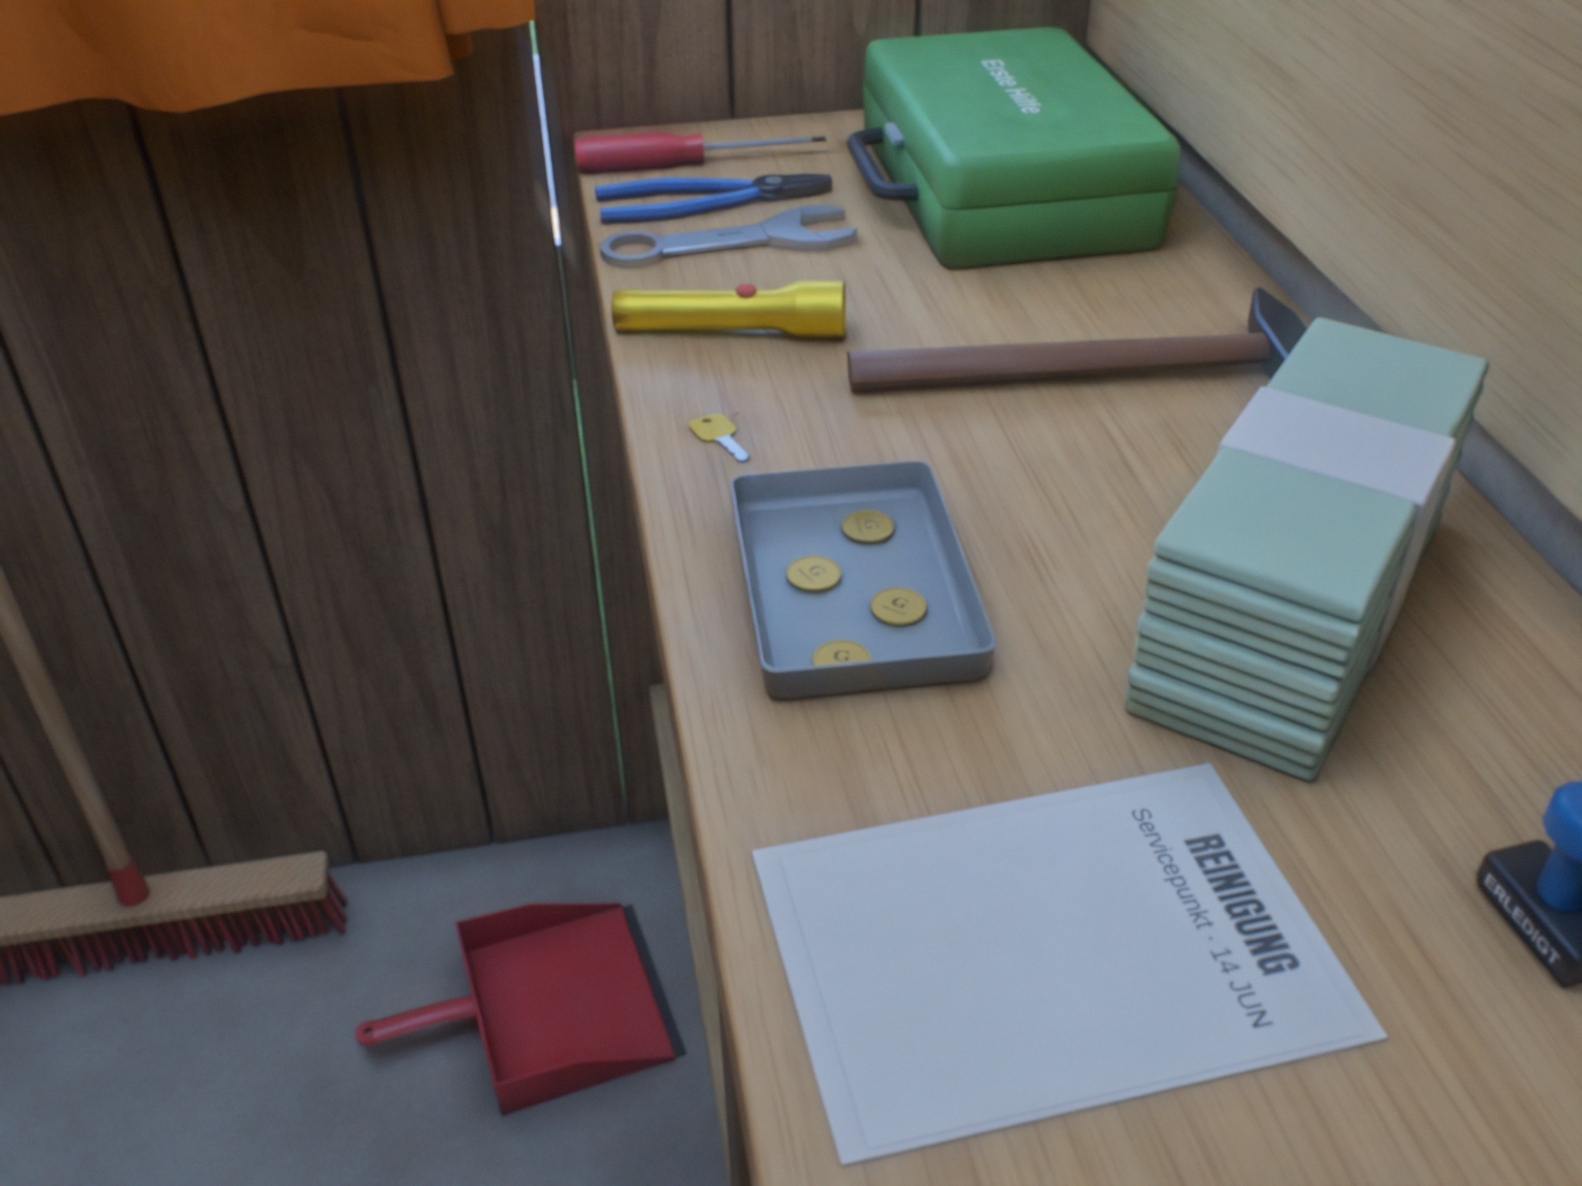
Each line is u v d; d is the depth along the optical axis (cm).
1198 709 63.6
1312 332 73.9
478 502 143.4
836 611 72.1
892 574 74.3
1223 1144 50.0
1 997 157.5
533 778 168.1
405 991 157.6
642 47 119.2
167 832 162.7
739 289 92.8
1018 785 63.2
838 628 71.0
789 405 87.8
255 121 117.1
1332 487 63.2
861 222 107.7
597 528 148.0
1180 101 108.8
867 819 61.7
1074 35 125.3
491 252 127.7
